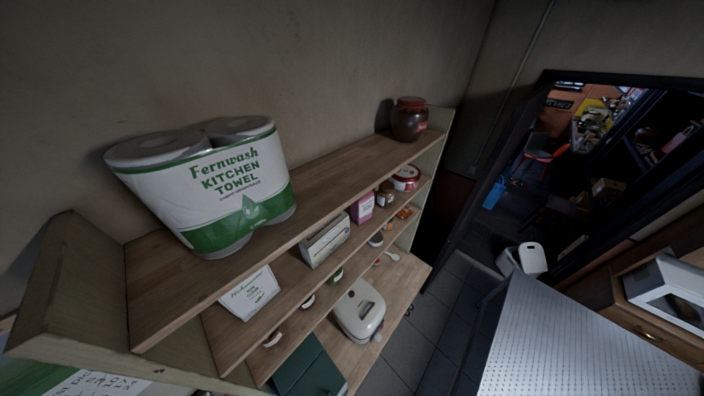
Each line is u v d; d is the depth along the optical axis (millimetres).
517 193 3449
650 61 999
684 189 1097
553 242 2589
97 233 333
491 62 1433
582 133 4121
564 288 1797
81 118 288
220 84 392
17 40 231
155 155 232
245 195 338
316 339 770
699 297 1016
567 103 4889
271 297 544
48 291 209
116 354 236
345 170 619
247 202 346
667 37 941
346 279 849
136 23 288
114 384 492
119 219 367
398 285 1345
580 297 1541
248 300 466
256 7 382
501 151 931
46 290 210
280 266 628
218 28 355
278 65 458
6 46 228
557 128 5224
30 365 360
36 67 247
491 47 1396
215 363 436
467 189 2020
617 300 1236
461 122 1765
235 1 356
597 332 1151
